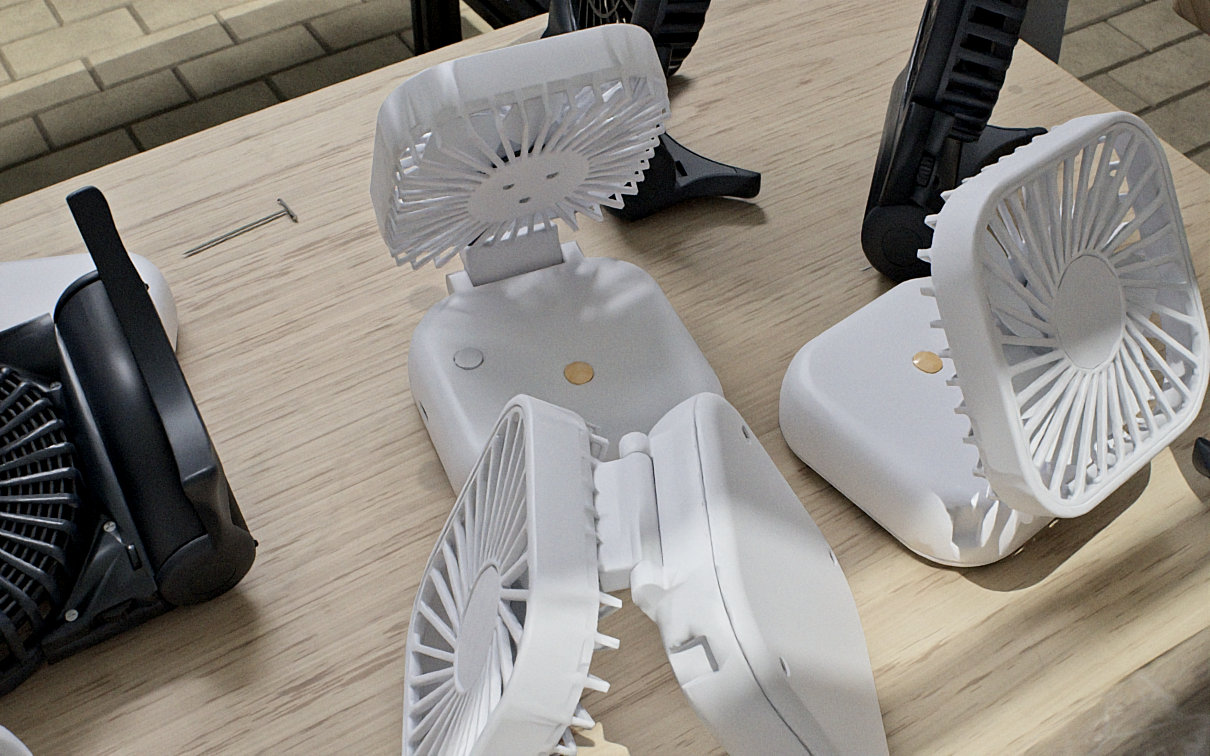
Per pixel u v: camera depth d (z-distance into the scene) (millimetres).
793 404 503
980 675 455
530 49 462
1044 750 437
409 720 424
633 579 365
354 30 2206
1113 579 481
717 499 374
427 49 2043
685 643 359
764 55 686
